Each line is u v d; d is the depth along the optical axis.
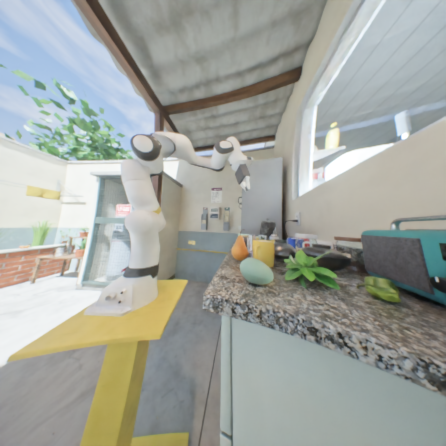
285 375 0.220
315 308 0.238
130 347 0.493
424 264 0.310
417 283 0.322
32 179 2.782
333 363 0.209
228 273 0.362
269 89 1.413
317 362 0.213
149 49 1.286
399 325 0.235
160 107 1.564
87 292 1.941
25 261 2.412
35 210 2.799
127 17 1.150
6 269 2.293
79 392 0.902
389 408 0.198
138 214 0.467
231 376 0.249
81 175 3.062
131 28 1.186
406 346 0.196
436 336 0.228
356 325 0.214
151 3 1.088
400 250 0.342
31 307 1.735
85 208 2.946
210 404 0.812
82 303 1.700
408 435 0.195
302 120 1.268
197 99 1.588
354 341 0.197
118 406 0.481
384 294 0.300
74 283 2.251
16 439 0.799
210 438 0.724
